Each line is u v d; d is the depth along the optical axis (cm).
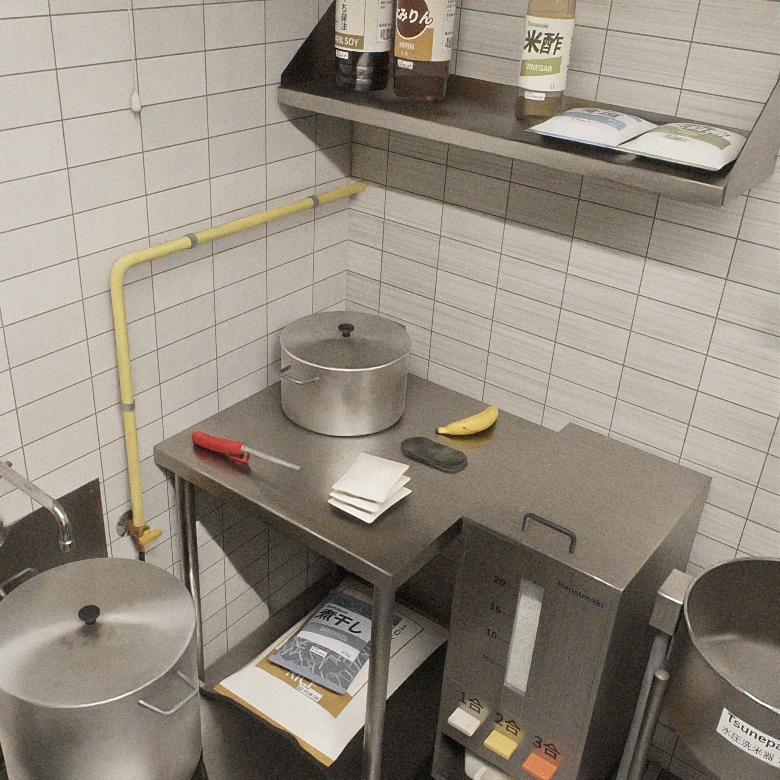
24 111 133.6
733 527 176.1
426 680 217.9
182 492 183.2
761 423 165.0
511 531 154.7
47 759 138.7
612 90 159.2
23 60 130.8
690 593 150.9
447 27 161.3
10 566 160.2
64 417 159.1
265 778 177.8
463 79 175.7
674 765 207.2
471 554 161.0
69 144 141.6
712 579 156.4
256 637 226.9
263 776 178.2
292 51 174.1
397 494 166.8
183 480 181.8
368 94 169.7
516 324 189.4
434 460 178.9
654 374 174.4
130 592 153.0
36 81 133.5
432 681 217.8
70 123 140.5
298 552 237.8
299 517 161.7
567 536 154.4
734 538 176.8
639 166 135.4
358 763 196.3
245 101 168.6
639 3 151.2
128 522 180.1
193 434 178.7
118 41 142.4
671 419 175.7
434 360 206.5
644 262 167.3
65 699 133.1
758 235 153.2
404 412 196.2
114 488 175.0
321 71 179.4
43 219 142.3
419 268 199.4
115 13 140.3
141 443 176.8
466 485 173.5
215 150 166.7
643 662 181.3
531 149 144.1
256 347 195.4
